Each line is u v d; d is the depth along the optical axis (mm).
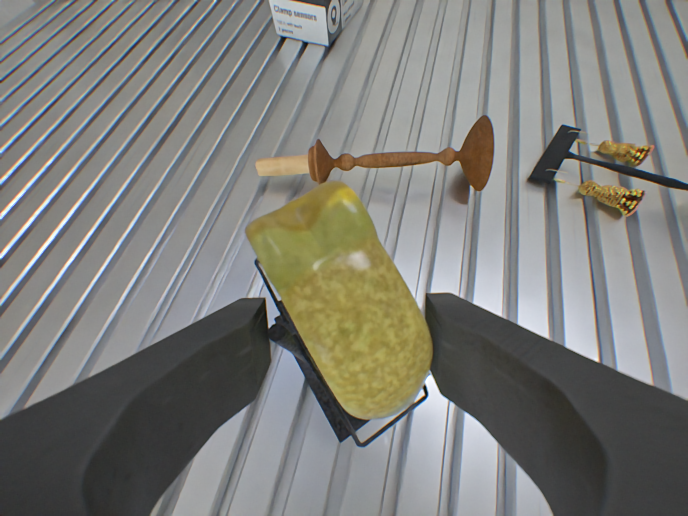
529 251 237
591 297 219
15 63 379
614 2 404
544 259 233
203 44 384
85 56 380
